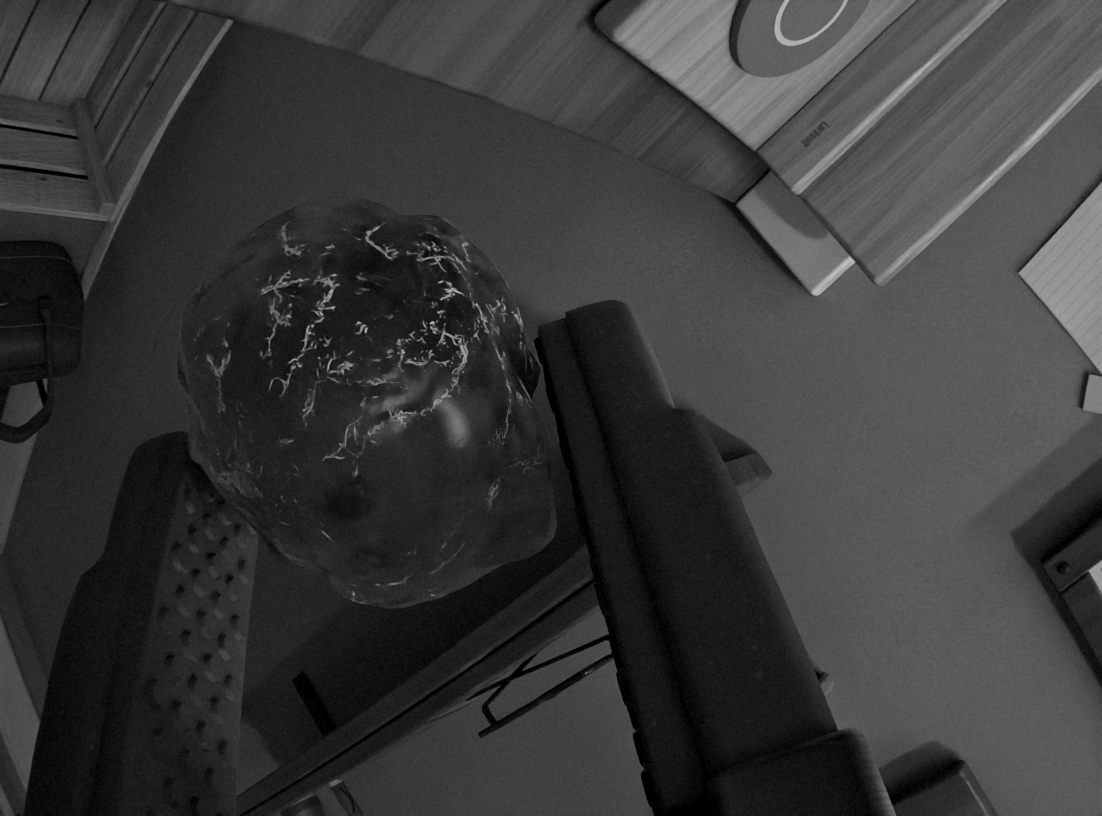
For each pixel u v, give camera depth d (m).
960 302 0.408
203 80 0.836
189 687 0.068
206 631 0.075
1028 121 0.331
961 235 0.405
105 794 0.051
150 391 0.914
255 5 0.187
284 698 0.784
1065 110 0.322
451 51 0.246
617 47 0.289
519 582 0.594
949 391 0.415
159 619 0.068
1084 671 0.363
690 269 0.506
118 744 0.055
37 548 1.244
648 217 0.521
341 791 0.663
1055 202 0.370
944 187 0.359
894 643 0.435
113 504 1.003
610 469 0.067
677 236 0.509
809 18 0.294
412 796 0.680
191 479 0.084
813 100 0.366
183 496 0.081
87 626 0.065
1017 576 0.391
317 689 0.748
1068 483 0.373
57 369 0.849
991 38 0.337
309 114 0.717
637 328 0.083
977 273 0.401
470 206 0.606
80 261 0.960
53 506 1.165
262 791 0.596
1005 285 0.392
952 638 0.414
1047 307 0.378
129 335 0.946
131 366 0.945
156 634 0.066
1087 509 0.366
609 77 0.303
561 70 0.284
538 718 0.590
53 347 0.824
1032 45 0.325
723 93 0.322
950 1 0.322
